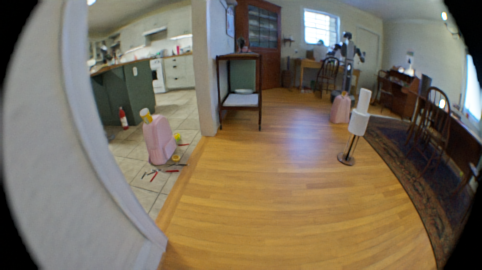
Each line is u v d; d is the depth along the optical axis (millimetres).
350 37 1990
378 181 899
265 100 2678
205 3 974
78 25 148
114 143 1485
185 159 1270
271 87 3489
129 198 424
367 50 2965
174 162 1232
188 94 3226
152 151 1109
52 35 83
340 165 1135
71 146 216
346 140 1479
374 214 660
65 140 196
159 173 1103
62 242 108
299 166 1167
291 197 909
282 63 3552
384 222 579
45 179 120
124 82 1583
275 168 1162
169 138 1281
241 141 1512
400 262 281
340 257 497
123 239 351
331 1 2430
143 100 2008
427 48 1020
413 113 1955
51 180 139
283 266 526
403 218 529
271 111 2207
